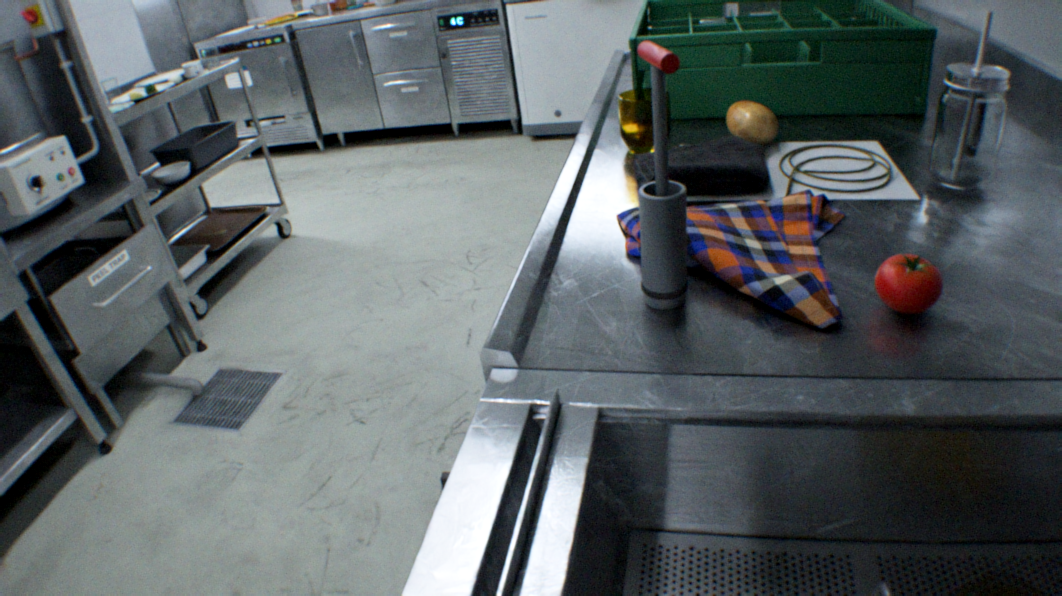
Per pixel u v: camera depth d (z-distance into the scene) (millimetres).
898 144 859
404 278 2492
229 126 2659
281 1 4335
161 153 2491
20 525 1565
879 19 1141
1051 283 530
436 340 2095
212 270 2461
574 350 554
